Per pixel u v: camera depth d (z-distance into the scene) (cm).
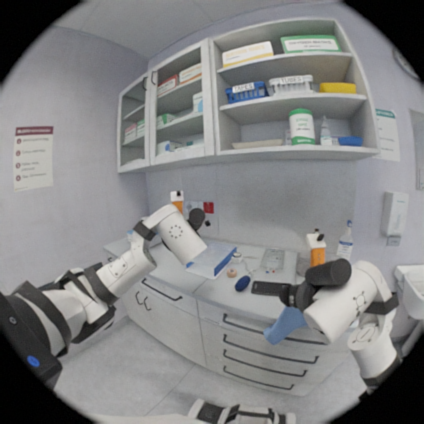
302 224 83.0
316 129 68.5
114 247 102.5
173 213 31.2
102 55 76.1
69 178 82.5
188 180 118.2
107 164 108.5
